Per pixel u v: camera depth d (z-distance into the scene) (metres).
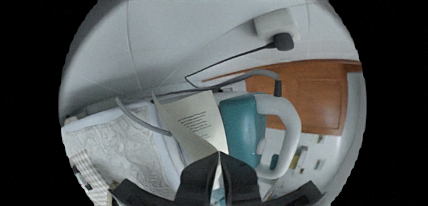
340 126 0.512
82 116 0.323
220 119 0.178
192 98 0.179
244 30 0.177
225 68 0.655
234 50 0.315
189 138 0.130
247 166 0.067
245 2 0.086
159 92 0.996
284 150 0.130
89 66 0.086
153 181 0.188
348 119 0.410
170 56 0.273
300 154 1.303
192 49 0.260
